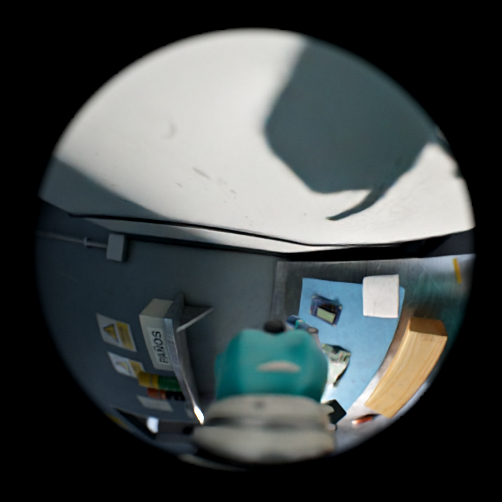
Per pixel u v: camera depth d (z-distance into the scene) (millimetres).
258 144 52
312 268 421
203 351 395
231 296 468
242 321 475
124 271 306
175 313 234
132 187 76
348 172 56
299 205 119
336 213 119
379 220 104
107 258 248
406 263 132
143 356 274
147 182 76
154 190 91
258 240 325
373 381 90
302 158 57
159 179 76
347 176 60
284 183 86
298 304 455
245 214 158
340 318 274
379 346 135
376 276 205
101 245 240
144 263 347
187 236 333
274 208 133
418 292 90
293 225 183
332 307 306
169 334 187
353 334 218
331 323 288
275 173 76
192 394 197
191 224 198
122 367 191
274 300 519
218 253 462
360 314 221
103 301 237
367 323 193
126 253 310
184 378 179
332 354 247
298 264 494
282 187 92
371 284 213
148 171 63
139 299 322
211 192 106
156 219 180
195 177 81
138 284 328
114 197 83
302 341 57
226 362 51
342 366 197
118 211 124
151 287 350
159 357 195
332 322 286
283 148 52
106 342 192
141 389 193
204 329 412
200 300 421
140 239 332
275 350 54
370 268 225
